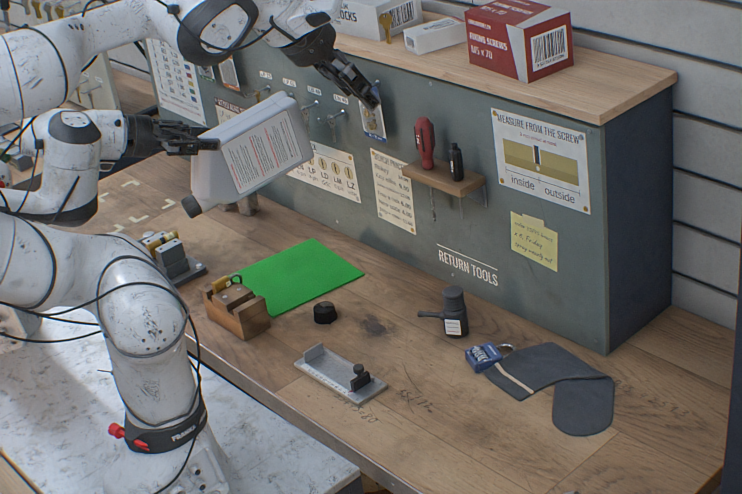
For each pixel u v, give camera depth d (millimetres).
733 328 1713
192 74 2367
